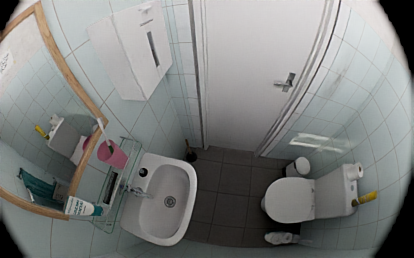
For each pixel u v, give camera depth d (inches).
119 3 10.80
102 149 13.90
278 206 29.08
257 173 52.41
